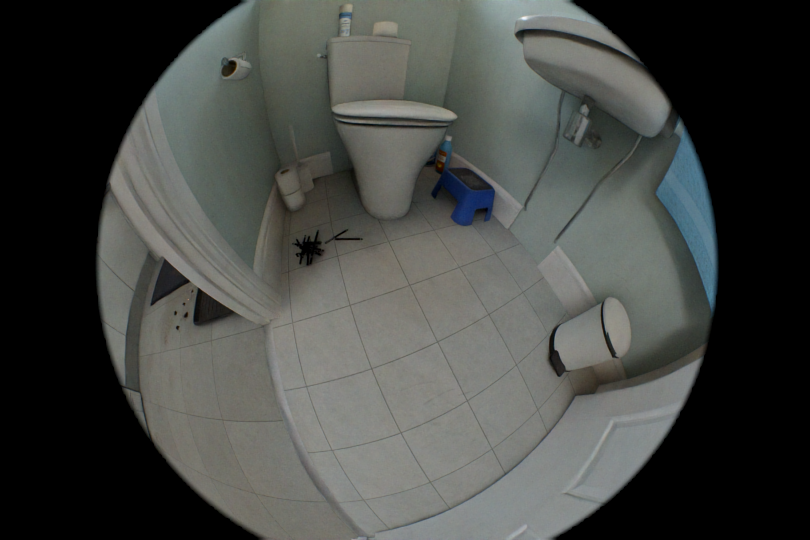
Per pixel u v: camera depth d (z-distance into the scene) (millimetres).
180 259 132
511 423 316
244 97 233
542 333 486
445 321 503
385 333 469
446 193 894
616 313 234
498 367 424
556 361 384
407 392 380
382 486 200
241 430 200
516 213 689
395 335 468
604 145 214
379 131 336
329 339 440
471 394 379
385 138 353
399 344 454
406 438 303
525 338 477
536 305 550
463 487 194
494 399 367
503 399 365
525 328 497
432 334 478
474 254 662
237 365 326
